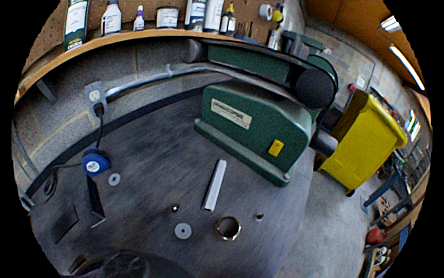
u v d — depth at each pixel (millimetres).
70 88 158
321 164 1401
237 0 396
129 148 309
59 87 120
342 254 563
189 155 330
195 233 192
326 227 887
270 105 241
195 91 599
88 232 113
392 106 955
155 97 452
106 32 134
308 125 241
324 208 1076
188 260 150
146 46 304
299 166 353
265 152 302
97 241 111
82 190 173
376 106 560
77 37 75
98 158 206
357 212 946
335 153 1179
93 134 279
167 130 391
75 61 134
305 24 1761
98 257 54
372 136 737
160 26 239
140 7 160
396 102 841
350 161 1050
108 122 317
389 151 545
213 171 305
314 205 1116
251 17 551
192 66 515
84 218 130
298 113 259
